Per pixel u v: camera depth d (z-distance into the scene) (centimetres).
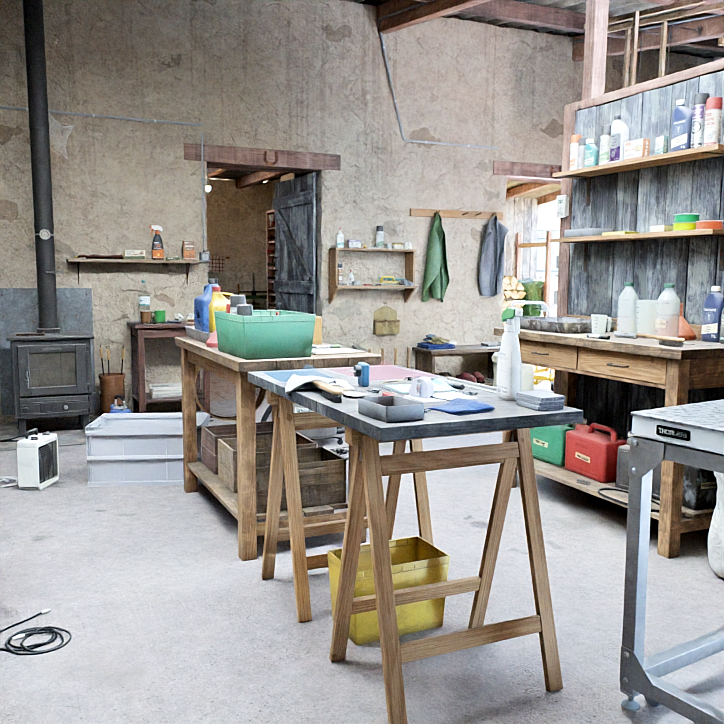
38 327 584.6
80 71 579.2
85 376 541.3
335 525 293.7
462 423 191.9
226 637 244.3
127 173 600.5
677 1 551.7
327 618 257.9
